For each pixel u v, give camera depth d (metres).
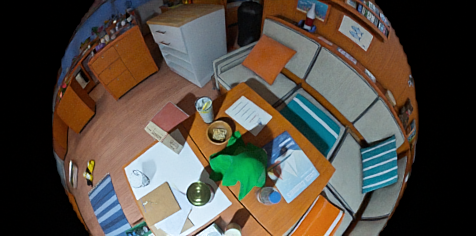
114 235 0.718
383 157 0.550
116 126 1.487
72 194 0.704
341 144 0.883
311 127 0.922
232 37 2.452
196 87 1.767
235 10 2.386
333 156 0.853
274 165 0.567
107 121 1.531
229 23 2.586
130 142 1.375
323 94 1.036
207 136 0.596
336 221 0.565
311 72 1.028
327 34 0.879
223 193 0.517
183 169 0.566
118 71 1.406
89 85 1.820
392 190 0.333
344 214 0.580
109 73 1.302
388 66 0.490
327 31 0.858
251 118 0.691
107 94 1.827
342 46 0.828
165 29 1.099
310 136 0.885
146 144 1.368
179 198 0.494
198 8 1.152
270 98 1.092
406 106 0.375
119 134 1.426
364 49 0.640
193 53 1.298
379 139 0.681
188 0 1.538
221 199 0.504
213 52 1.545
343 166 0.783
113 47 1.114
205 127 0.670
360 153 0.816
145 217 0.432
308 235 0.556
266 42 1.114
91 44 1.394
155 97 1.708
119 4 1.564
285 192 0.506
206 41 1.339
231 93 0.776
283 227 0.434
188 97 1.684
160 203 0.474
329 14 0.720
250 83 1.173
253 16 1.766
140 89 1.808
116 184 1.100
